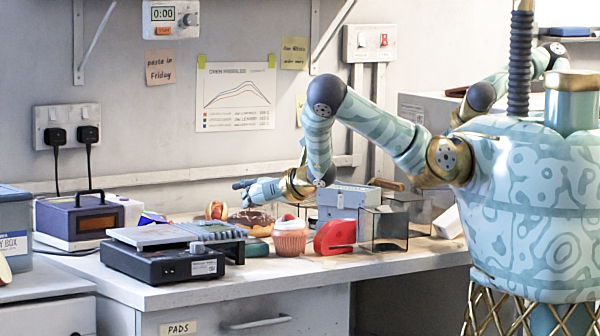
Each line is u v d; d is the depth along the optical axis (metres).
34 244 2.950
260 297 2.758
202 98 3.315
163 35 2.976
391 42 3.594
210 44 3.304
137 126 3.228
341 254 2.947
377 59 3.577
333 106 2.608
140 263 2.650
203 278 2.693
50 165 3.115
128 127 3.214
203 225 2.833
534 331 2.748
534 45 3.922
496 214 2.678
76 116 3.114
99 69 3.144
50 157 3.112
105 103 3.169
